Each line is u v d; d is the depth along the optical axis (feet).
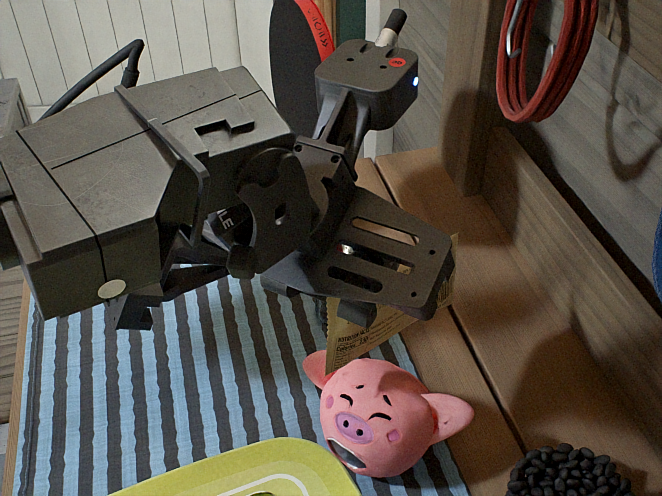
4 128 3.000
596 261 1.986
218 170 0.917
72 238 0.775
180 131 0.896
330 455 1.383
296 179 0.989
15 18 6.938
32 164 0.830
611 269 1.959
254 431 1.936
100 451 1.898
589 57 2.140
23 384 2.069
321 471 1.366
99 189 0.821
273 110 0.958
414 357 2.122
